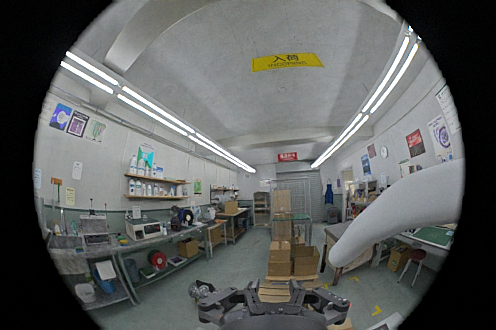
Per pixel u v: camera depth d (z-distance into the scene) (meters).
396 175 1.144
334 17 0.253
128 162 1.274
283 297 0.922
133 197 1.312
